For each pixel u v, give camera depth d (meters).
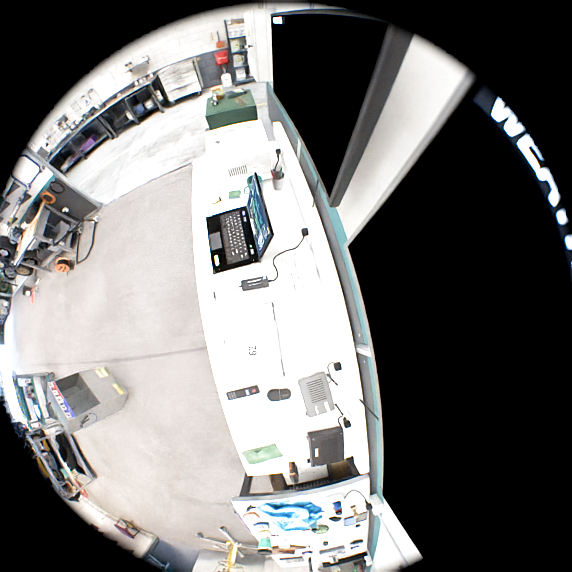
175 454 1.362
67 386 0.914
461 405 0.118
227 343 0.781
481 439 0.076
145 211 1.742
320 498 0.550
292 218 0.901
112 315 1.571
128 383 1.469
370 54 0.072
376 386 0.344
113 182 1.860
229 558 0.706
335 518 0.503
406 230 0.184
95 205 1.669
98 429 1.346
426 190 0.131
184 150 1.883
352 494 0.548
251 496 0.593
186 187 1.774
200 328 1.558
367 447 0.594
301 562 0.405
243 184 0.936
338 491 0.556
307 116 0.321
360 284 0.351
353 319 0.647
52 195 0.939
